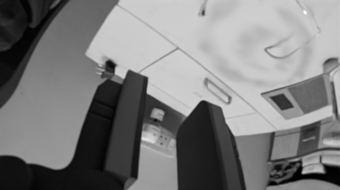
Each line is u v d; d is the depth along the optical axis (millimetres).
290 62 282
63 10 540
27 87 419
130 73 58
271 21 230
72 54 556
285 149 998
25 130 382
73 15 570
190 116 75
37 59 461
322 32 182
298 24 206
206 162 54
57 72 514
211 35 297
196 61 373
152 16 296
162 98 558
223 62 346
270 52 283
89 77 582
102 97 51
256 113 478
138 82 57
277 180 952
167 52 368
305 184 749
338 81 242
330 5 150
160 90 520
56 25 521
